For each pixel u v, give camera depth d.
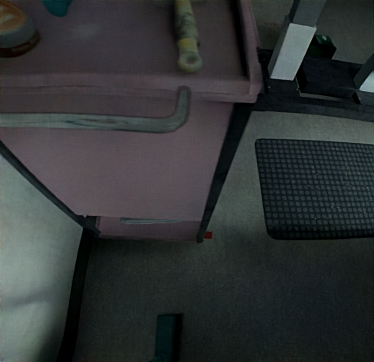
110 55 0.287
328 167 1.187
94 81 0.253
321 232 1.031
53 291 0.672
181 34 0.277
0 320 0.475
